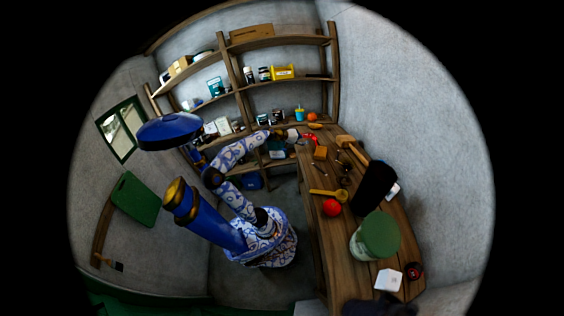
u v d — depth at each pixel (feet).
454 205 0.359
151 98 1.177
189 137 0.932
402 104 0.707
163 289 1.686
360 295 0.881
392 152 1.312
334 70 1.550
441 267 0.433
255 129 3.119
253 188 5.473
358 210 1.290
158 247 2.009
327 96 2.793
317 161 1.994
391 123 1.096
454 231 0.341
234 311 2.514
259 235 2.482
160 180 2.328
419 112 0.511
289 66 1.756
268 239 2.542
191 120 0.960
